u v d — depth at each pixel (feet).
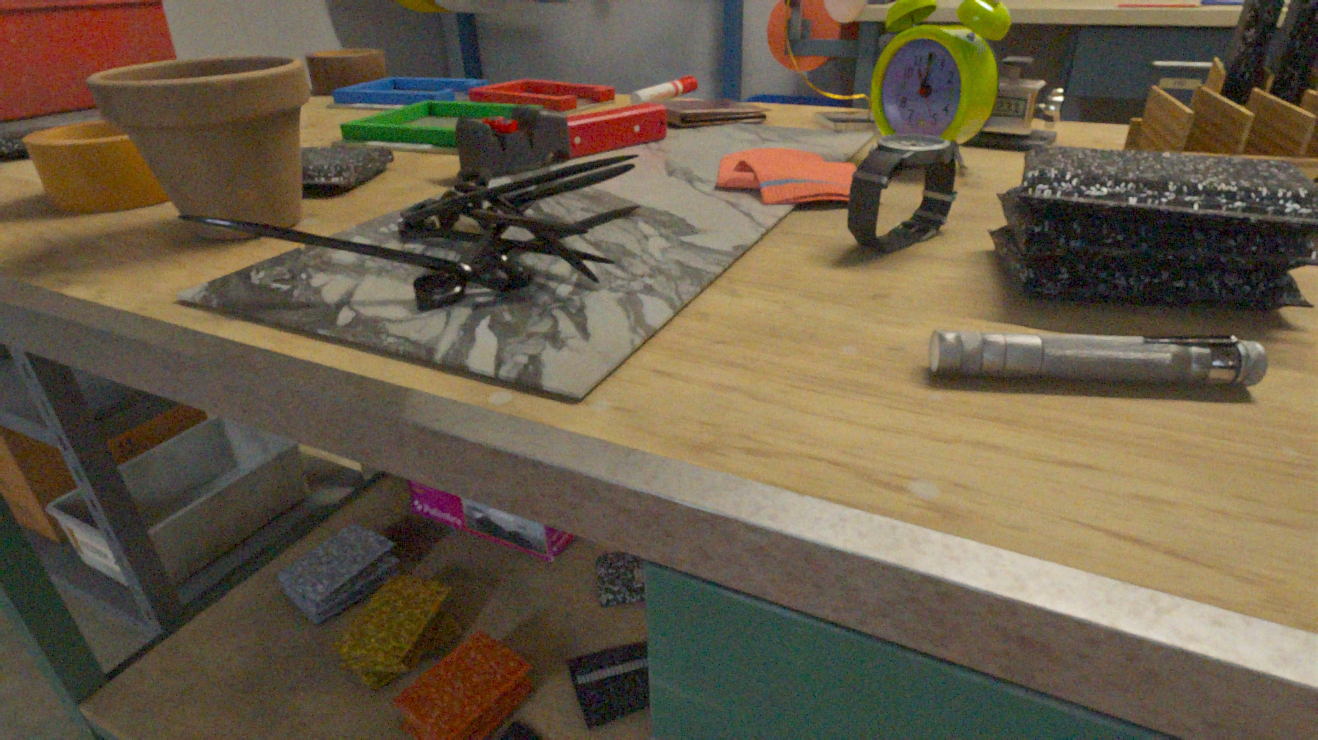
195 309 1.237
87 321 1.198
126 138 1.703
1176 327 1.111
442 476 0.941
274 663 2.992
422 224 1.517
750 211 1.608
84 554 3.894
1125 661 0.628
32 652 2.742
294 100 1.473
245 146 1.438
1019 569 0.680
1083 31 4.998
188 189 1.453
